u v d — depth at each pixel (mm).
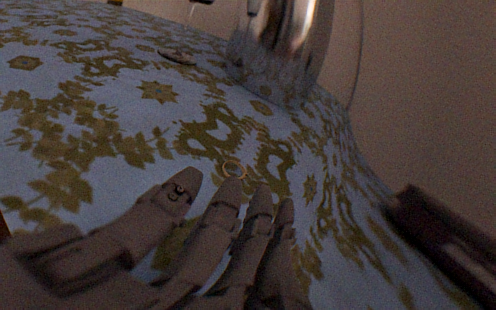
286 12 155
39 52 236
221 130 133
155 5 927
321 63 129
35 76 178
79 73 199
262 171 84
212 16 690
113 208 70
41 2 722
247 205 61
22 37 281
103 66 227
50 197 72
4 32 292
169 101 171
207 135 127
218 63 319
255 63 206
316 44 125
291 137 114
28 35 295
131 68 234
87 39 324
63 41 293
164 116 147
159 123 138
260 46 198
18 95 144
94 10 704
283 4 157
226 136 125
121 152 106
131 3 1062
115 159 101
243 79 226
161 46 361
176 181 52
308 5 124
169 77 225
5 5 553
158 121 140
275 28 173
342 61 191
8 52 220
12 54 216
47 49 250
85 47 282
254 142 116
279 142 111
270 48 183
